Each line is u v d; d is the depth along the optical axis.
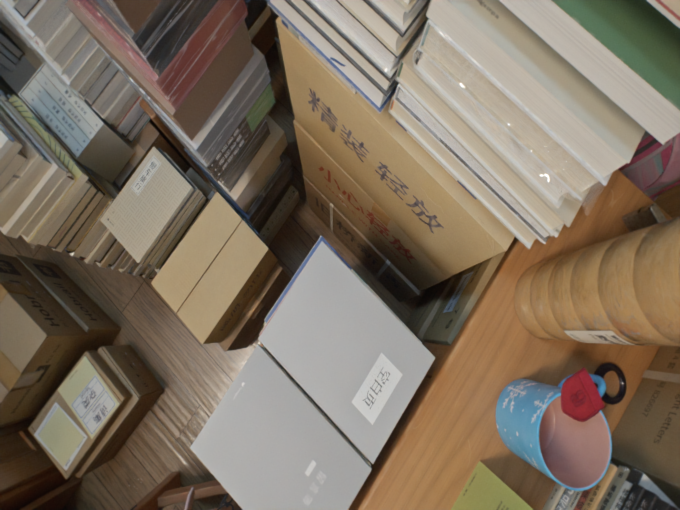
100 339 1.255
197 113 0.624
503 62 0.330
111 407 1.096
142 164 0.939
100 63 0.850
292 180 1.312
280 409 0.486
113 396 1.101
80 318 1.175
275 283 1.132
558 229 0.424
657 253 0.337
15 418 1.054
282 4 0.500
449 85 0.399
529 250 0.611
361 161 0.690
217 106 0.661
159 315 1.350
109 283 1.366
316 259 0.510
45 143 0.838
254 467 0.476
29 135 0.781
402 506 0.558
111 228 0.917
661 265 0.330
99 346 1.270
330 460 0.477
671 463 0.466
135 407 1.167
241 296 0.979
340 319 0.499
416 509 0.558
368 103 0.538
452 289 1.021
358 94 0.540
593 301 0.416
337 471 0.476
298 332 0.497
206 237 0.951
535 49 0.325
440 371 0.590
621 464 0.539
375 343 0.495
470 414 0.576
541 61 0.323
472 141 0.424
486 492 0.505
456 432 0.573
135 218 0.920
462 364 0.586
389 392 0.487
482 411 0.577
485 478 0.526
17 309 1.003
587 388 0.462
